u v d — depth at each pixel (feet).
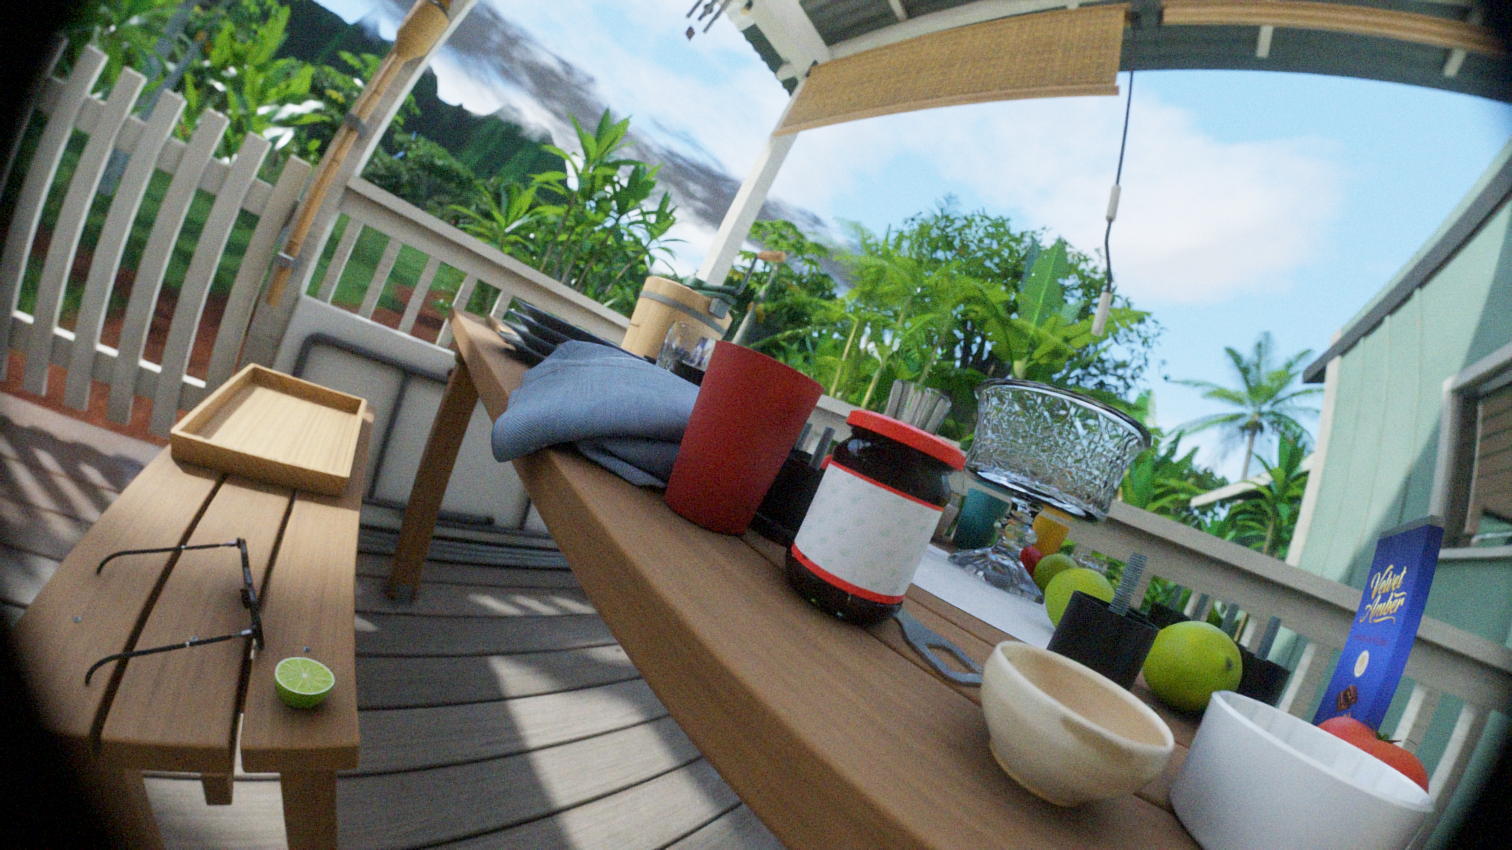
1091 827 0.259
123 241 1.292
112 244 1.222
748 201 5.718
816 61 5.541
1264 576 1.505
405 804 1.285
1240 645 0.743
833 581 0.609
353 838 0.969
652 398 0.992
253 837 0.658
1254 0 1.838
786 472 0.973
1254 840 0.177
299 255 2.398
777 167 5.897
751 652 0.425
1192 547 1.792
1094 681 0.414
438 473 2.686
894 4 4.849
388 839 1.072
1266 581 1.539
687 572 0.560
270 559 0.946
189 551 0.696
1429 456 2.415
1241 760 0.237
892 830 0.243
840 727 0.346
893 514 0.606
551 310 4.319
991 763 0.346
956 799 0.280
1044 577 1.614
